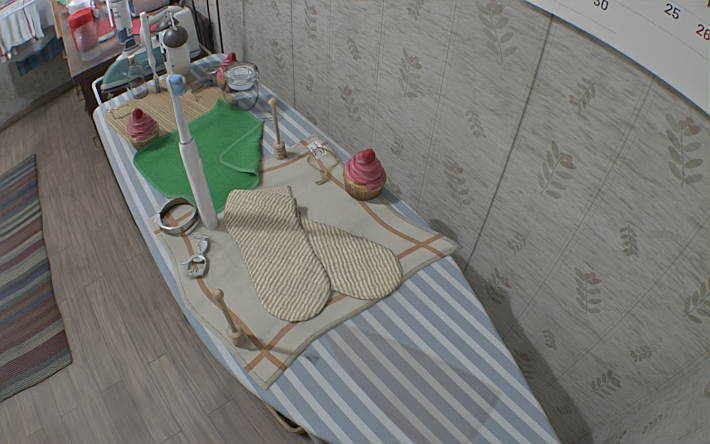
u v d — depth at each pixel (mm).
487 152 576
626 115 378
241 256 556
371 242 579
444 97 589
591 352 571
